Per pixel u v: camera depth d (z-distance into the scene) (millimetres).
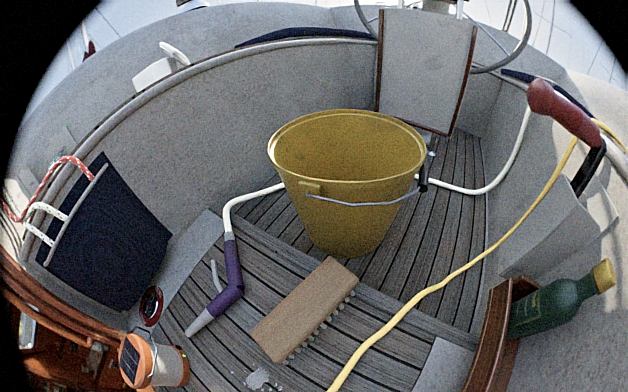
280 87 464
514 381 143
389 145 379
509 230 335
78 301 133
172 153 300
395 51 406
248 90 382
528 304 150
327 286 281
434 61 373
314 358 269
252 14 395
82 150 94
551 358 101
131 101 146
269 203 562
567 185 112
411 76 460
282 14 496
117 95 199
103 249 172
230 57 266
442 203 538
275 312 262
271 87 437
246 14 376
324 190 242
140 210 272
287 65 426
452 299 382
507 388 148
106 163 159
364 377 250
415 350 266
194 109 290
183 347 266
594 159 56
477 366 173
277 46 340
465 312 361
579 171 87
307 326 250
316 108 665
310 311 262
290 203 556
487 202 558
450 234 476
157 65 177
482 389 135
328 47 497
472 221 498
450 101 459
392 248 461
